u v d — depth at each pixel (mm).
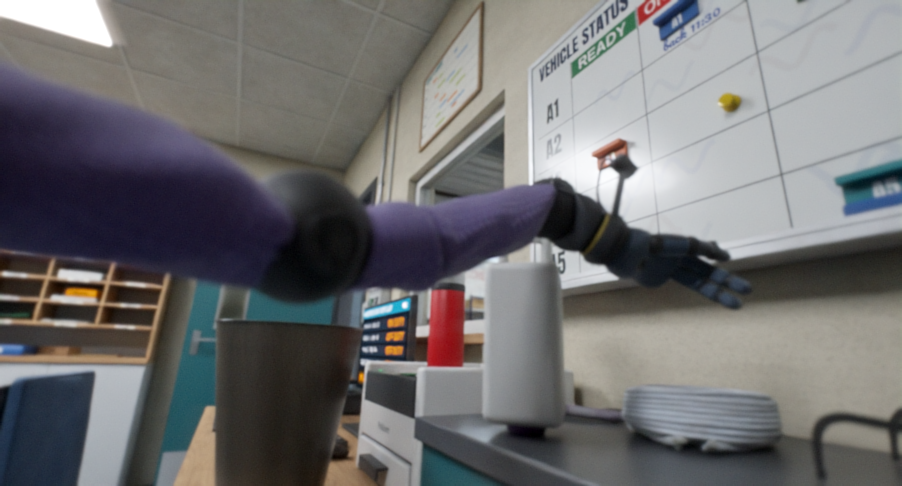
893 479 348
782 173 589
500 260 570
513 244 400
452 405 710
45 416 1154
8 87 168
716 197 669
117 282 2661
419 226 315
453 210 356
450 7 2011
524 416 470
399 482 699
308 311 3240
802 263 564
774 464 386
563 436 490
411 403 713
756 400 450
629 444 456
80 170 177
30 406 1096
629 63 885
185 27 2188
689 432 443
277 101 2825
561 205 450
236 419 657
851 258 519
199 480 816
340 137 3275
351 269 271
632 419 497
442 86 1905
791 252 518
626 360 789
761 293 603
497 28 1515
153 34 2251
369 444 865
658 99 802
